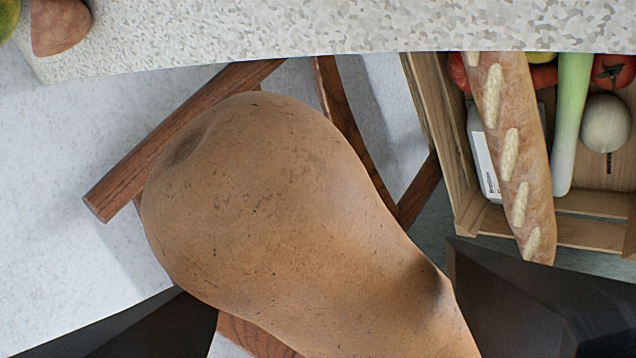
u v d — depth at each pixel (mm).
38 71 360
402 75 858
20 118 365
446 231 830
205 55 238
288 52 208
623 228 582
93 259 435
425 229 851
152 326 113
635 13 120
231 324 534
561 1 132
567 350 73
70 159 408
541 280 94
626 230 576
